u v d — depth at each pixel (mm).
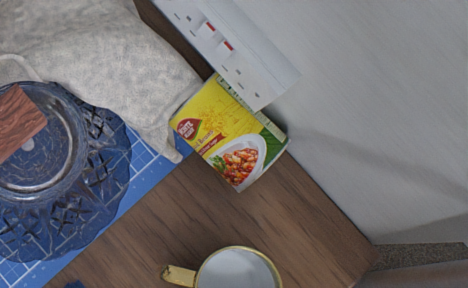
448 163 611
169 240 868
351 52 617
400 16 529
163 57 839
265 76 720
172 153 862
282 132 839
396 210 754
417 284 723
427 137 610
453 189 633
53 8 878
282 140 823
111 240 868
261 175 882
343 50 626
